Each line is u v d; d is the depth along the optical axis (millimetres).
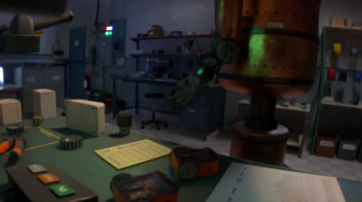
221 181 354
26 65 2401
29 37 454
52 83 2583
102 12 5105
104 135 594
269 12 573
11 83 2475
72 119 617
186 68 3982
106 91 5251
